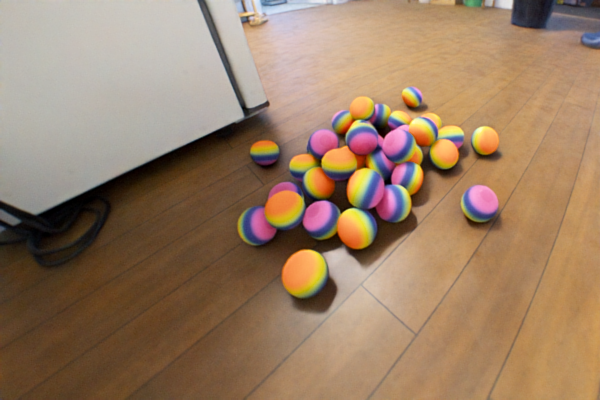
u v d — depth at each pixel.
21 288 0.247
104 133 0.333
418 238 0.316
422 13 1.857
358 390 0.192
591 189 0.369
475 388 0.190
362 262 0.291
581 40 1.121
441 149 0.391
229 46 0.430
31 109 0.262
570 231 0.311
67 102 0.288
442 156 0.389
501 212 0.343
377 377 0.199
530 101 0.616
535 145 0.466
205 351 0.211
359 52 0.988
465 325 0.232
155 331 0.222
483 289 0.260
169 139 0.412
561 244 0.296
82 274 0.266
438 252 0.299
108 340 0.211
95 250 0.294
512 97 0.634
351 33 1.303
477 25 1.450
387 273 0.280
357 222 0.280
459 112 0.571
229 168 0.434
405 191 0.322
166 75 0.371
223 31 0.411
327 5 2.651
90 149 0.326
